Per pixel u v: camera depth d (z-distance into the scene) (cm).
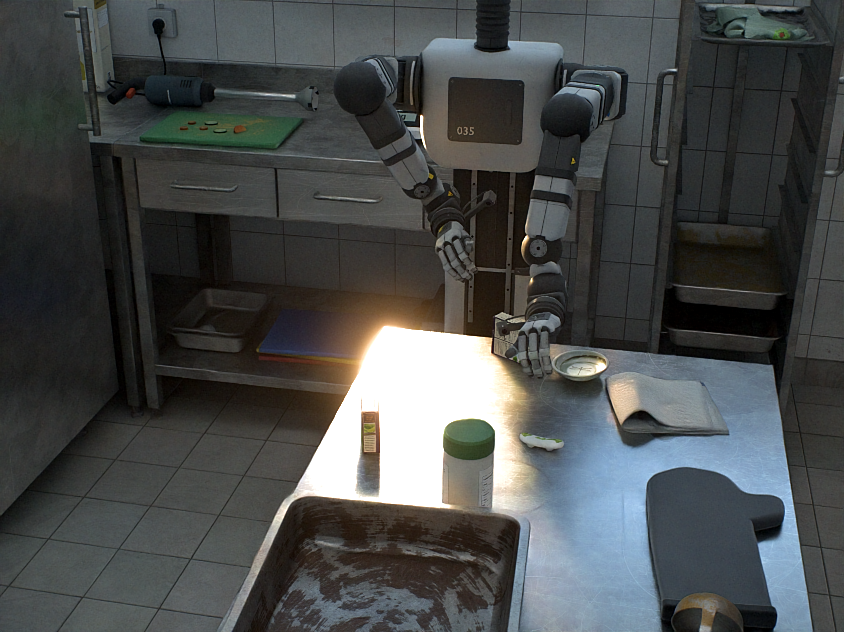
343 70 194.1
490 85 216.3
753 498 157.6
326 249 397.8
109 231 332.4
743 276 335.3
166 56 380.5
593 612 139.0
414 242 389.8
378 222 313.6
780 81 343.3
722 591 139.3
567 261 381.1
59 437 313.3
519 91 215.7
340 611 138.7
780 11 325.9
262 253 403.6
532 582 144.1
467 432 149.3
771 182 356.3
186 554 295.5
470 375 194.7
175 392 374.2
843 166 289.3
